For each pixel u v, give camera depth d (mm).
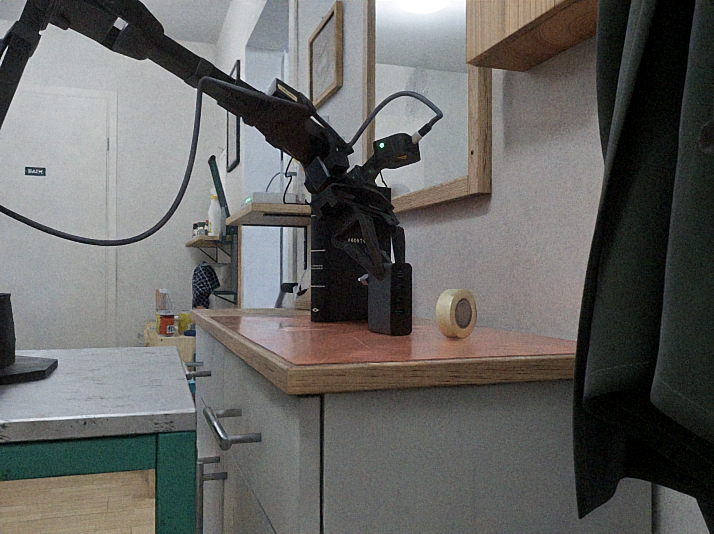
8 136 3764
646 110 428
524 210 857
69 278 3862
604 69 472
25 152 3792
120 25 3866
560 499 590
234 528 838
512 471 574
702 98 384
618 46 466
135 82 4016
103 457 474
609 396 466
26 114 3795
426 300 1143
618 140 419
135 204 4010
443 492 553
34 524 2624
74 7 687
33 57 3834
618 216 433
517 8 717
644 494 621
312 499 518
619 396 469
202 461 973
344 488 524
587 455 462
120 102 3987
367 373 525
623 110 419
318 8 1835
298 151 850
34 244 3803
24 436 458
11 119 3770
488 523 566
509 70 894
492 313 932
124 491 3030
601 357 428
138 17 701
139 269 4014
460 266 1025
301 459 515
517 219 873
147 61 4040
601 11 467
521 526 577
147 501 2897
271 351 605
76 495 2972
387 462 537
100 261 3918
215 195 3295
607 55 469
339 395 524
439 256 1095
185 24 3847
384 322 769
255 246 2992
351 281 1019
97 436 473
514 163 881
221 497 963
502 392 572
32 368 644
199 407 1294
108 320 3941
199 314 1201
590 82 735
